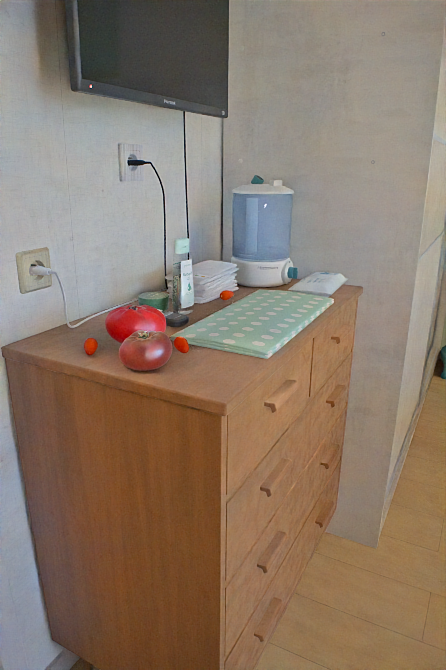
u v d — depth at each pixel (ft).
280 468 3.079
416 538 5.495
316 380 3.643
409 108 3.975
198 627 2.799
